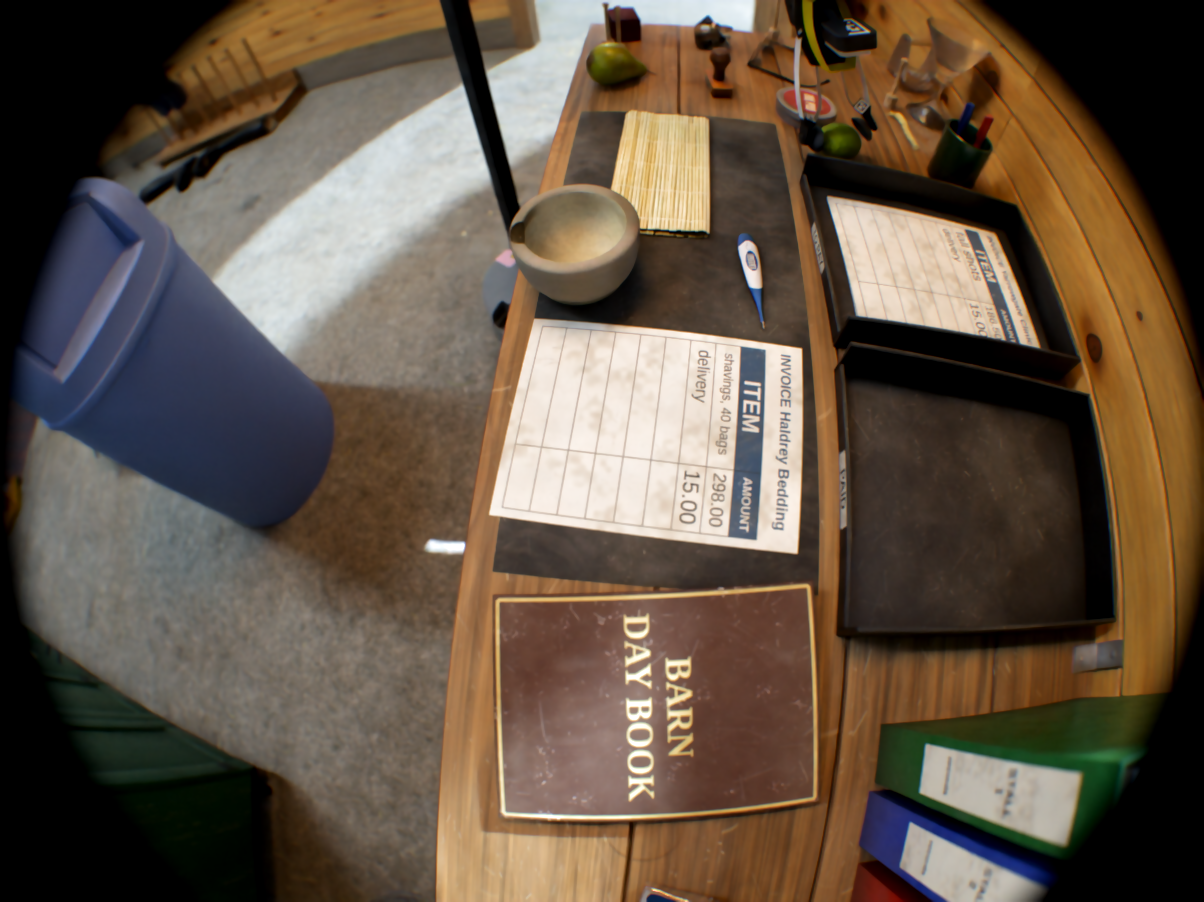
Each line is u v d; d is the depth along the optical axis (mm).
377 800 1053
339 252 1585
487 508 483
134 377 658
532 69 1894
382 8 1665
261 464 1080
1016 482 452
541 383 518
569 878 373
